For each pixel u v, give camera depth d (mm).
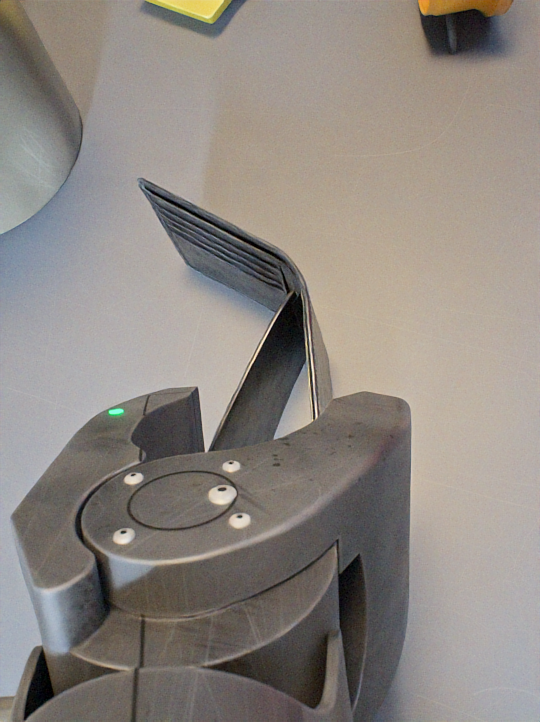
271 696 92
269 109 431
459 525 310
